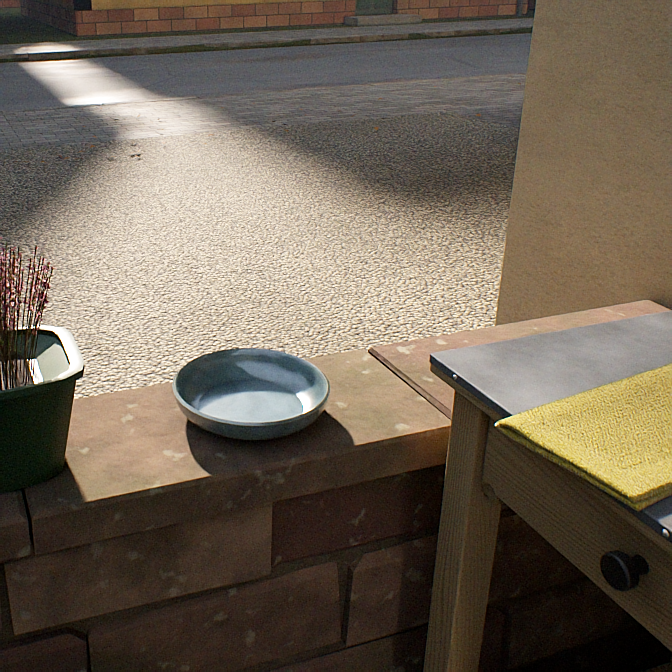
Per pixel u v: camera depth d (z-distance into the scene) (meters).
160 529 0.990
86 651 1.016
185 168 5.399
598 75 1.476
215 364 1.158
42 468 0.940
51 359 0.982
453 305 3.173
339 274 3.514
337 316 3.101
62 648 1.002
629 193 1.443
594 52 1.479
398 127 6.542
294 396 1.107
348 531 1.099
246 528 1.032
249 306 3.210
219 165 5.457
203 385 1.131
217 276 3.525
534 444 0.757
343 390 1.139
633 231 1.445
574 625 1.312
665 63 1.341
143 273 3.580
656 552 0.711
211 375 1.149
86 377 2.687
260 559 1.051
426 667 1.100
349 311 3.142
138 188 4.944
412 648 1.213
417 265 3.595
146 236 4.067
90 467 0.978
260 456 0.991
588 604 1.307
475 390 0.865
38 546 0.910
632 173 1.432
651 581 0.721
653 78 1.366
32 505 0.915
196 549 1.018
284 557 1.081
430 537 1.157
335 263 3.643
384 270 3.547
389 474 1.036
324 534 1.088
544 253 1.667
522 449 0.866
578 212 1.564
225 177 5.148
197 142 6.174
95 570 0.979
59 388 0.908
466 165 5.298
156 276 3.542
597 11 1.460
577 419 0.783
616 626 1.351
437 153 5.642
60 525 0.910
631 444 0.740
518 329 1.311
